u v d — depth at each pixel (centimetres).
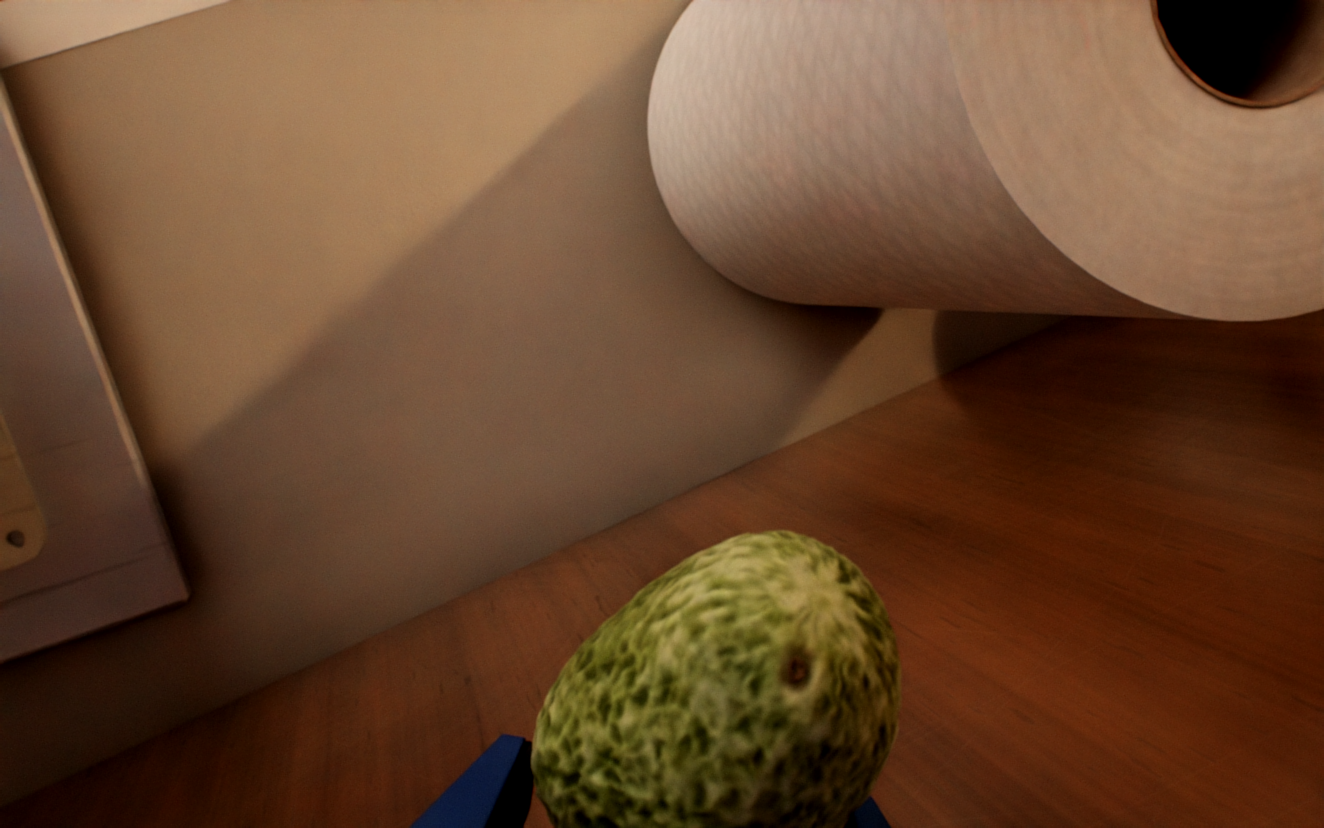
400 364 43.4
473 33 42.9
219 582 42.8
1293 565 23.9
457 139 43.1
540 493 44.9
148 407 41.8
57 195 40.6
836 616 13.2
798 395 46.7
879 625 13.7
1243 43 27.3
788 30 30.0
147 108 40.9
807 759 13.2
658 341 45.4
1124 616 24.5
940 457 38.2
